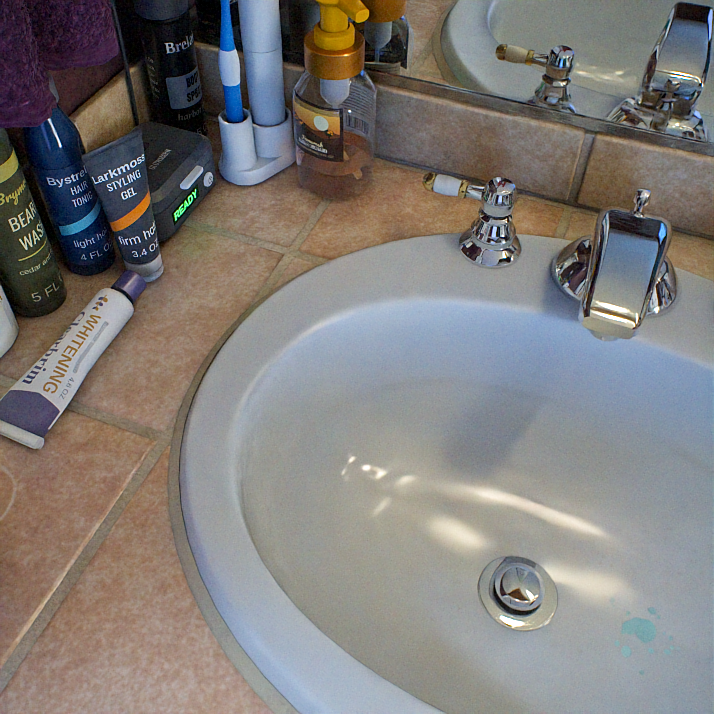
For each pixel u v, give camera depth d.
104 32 0.497
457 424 0.679
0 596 0.473
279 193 0.723
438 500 0.661
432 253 0.648
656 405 0.618
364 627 0.581
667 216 0.687
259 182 0.729
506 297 0.617
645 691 0.563
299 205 0.713
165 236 0.669
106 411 0.563
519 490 0.666
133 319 0.620
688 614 0.597
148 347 0.601
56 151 0.559
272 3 0.635
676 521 0.632
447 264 0.640
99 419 0.559
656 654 0.581
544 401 0.658
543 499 0.661
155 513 0.510
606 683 0.568
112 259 0.654
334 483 0.646
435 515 0.654
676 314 0.606
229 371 0.565
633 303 0.507
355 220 0.700
